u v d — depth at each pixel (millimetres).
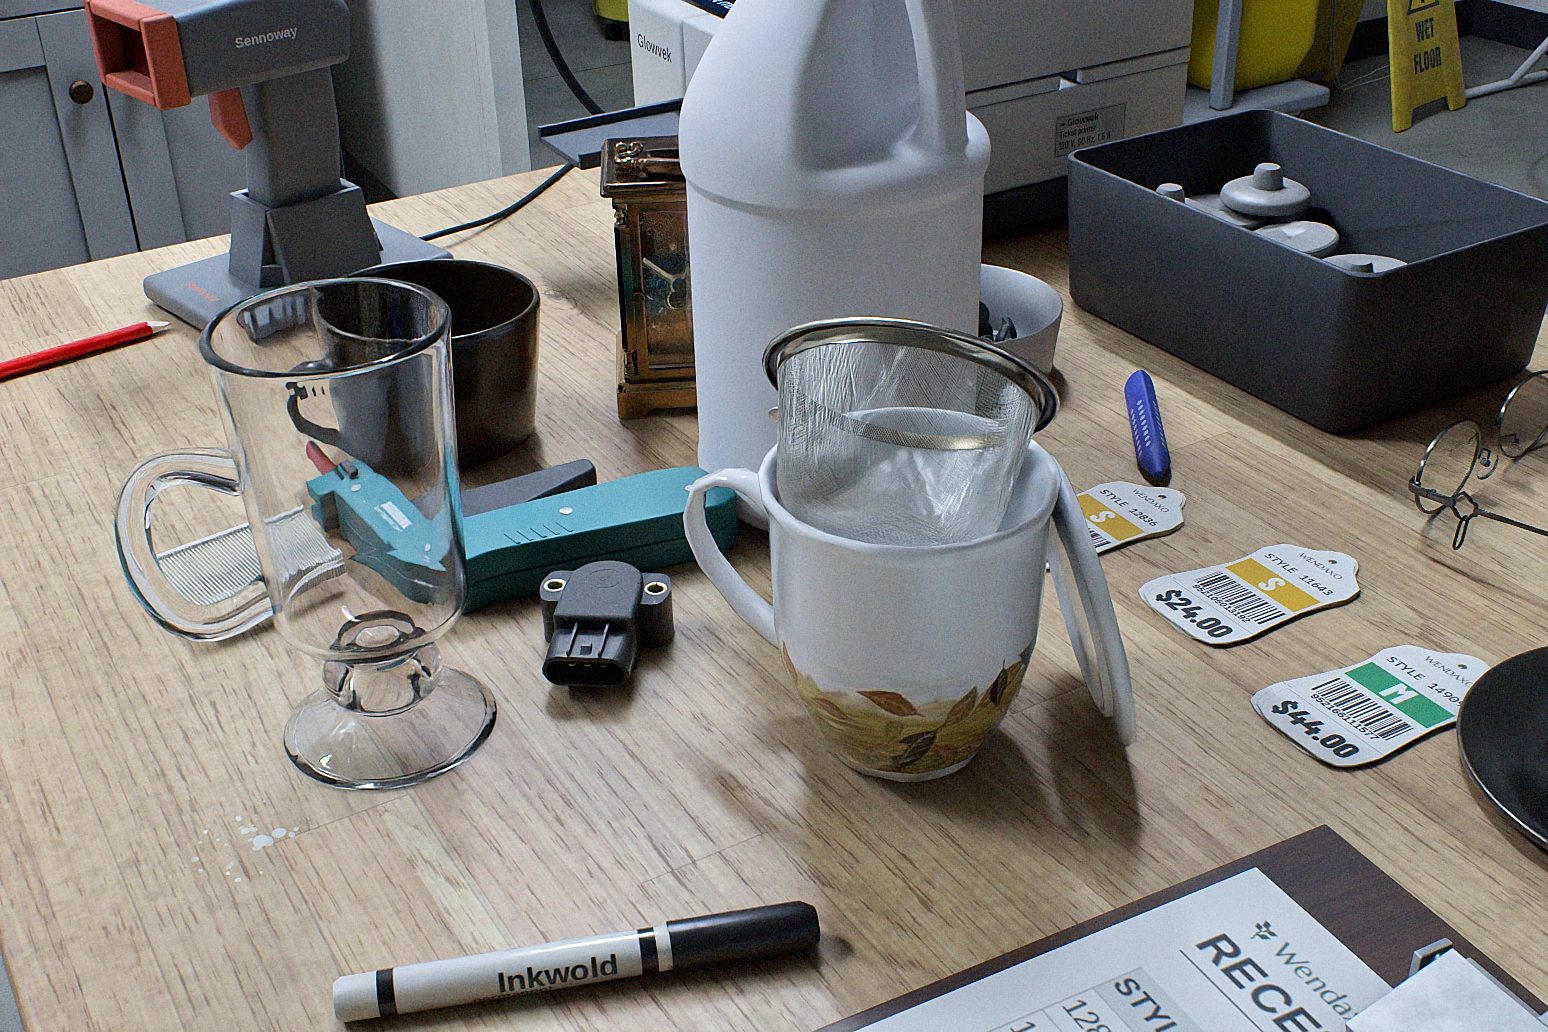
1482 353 793
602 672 620
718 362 682
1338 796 560
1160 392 817
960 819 555
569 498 694
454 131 2563
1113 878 529
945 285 658
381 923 520
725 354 676
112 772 587
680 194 754
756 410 677
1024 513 565
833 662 536
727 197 638
